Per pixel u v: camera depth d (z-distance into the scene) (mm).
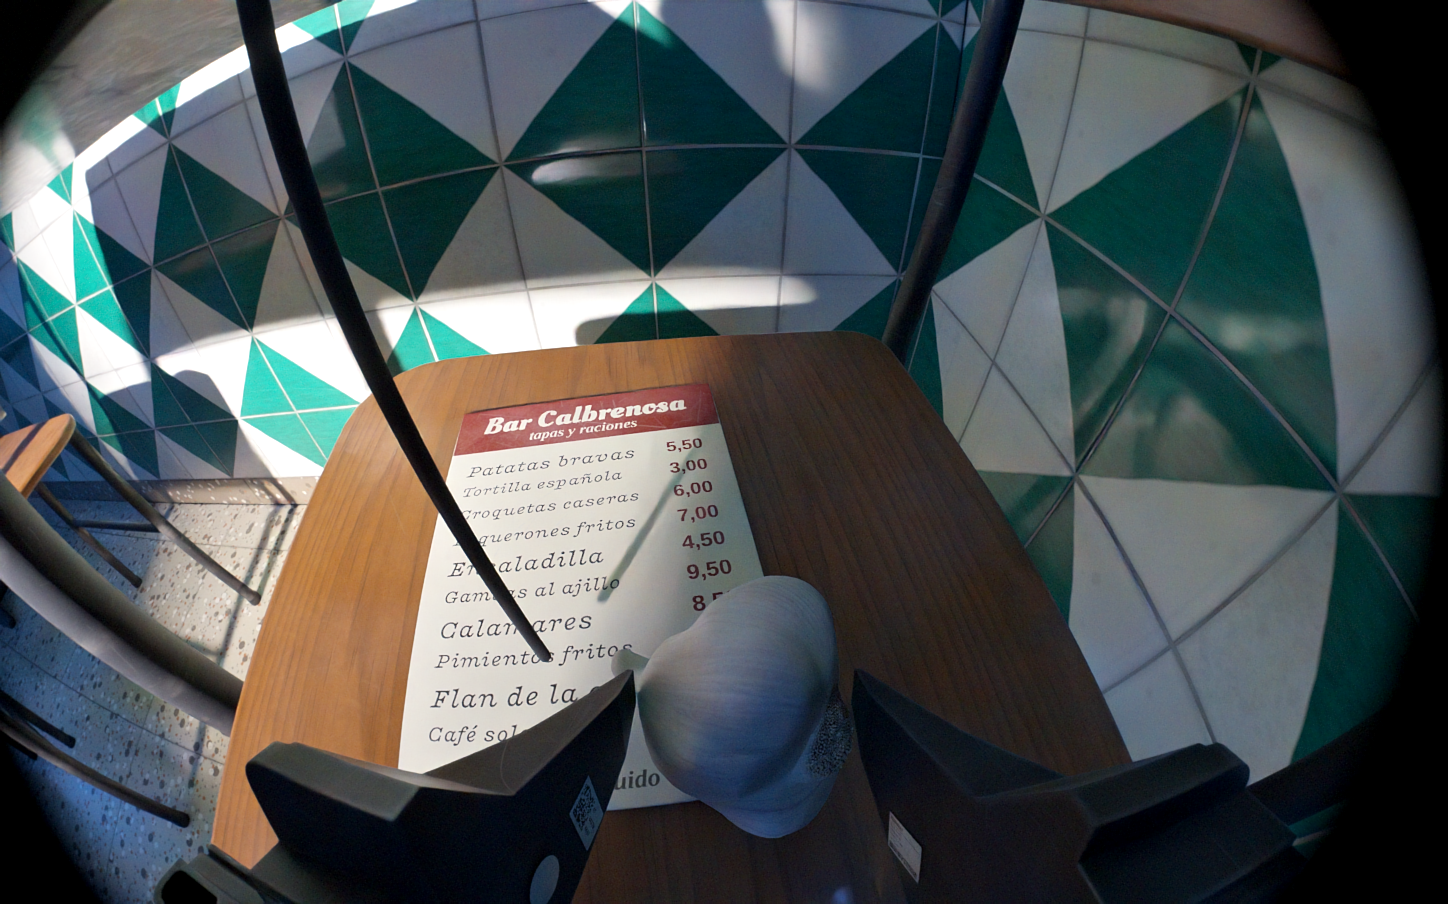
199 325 507
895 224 509
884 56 381
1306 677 107
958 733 70
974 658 164
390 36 331
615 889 113
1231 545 172
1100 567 284
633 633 178
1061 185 292
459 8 327
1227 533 175
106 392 551
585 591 191
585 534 211
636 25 361
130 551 670
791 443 253
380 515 222
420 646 170
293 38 305
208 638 565
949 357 508
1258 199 133
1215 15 80
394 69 355
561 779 71
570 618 182
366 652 168
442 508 94
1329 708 87
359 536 212
